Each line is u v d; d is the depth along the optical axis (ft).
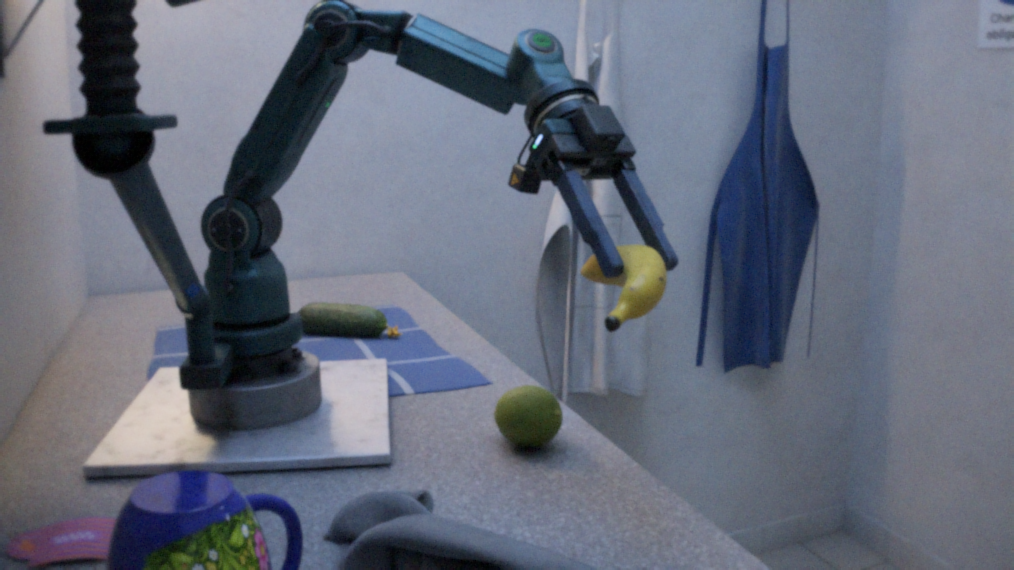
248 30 4.867
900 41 6.547
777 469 7.186
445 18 5.301
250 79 4.932
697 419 6.725
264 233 2.668
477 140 5.551
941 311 6.400
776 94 6.061
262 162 2.587
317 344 3.787
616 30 5.565
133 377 3.309
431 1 5.244
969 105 5.961
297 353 2.934
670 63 5.973
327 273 5.355
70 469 2.429
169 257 1.897
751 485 7.107
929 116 6.346
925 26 6.278
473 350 3.709
